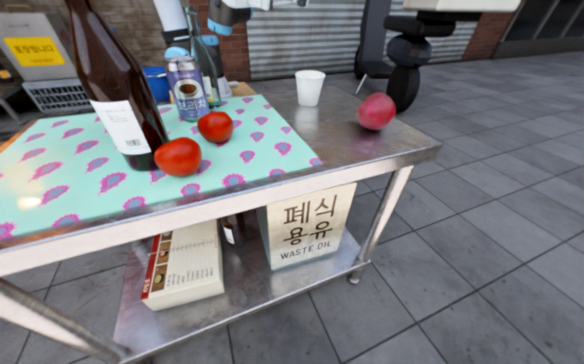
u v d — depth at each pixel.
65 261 0.889
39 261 0.258
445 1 1.218
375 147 0.413
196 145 0.314
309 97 0.547
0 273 0.249
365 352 0.669
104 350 0.469
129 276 0.682
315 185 0.360
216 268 0.611
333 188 0.527
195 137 0.428
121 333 0.565
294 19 2.636
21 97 2.183
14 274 0.845
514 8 1.247
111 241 0.278
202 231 0.708
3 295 0.298
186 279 0.586
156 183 0.319
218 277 0.592
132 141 0.302
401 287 0.823
